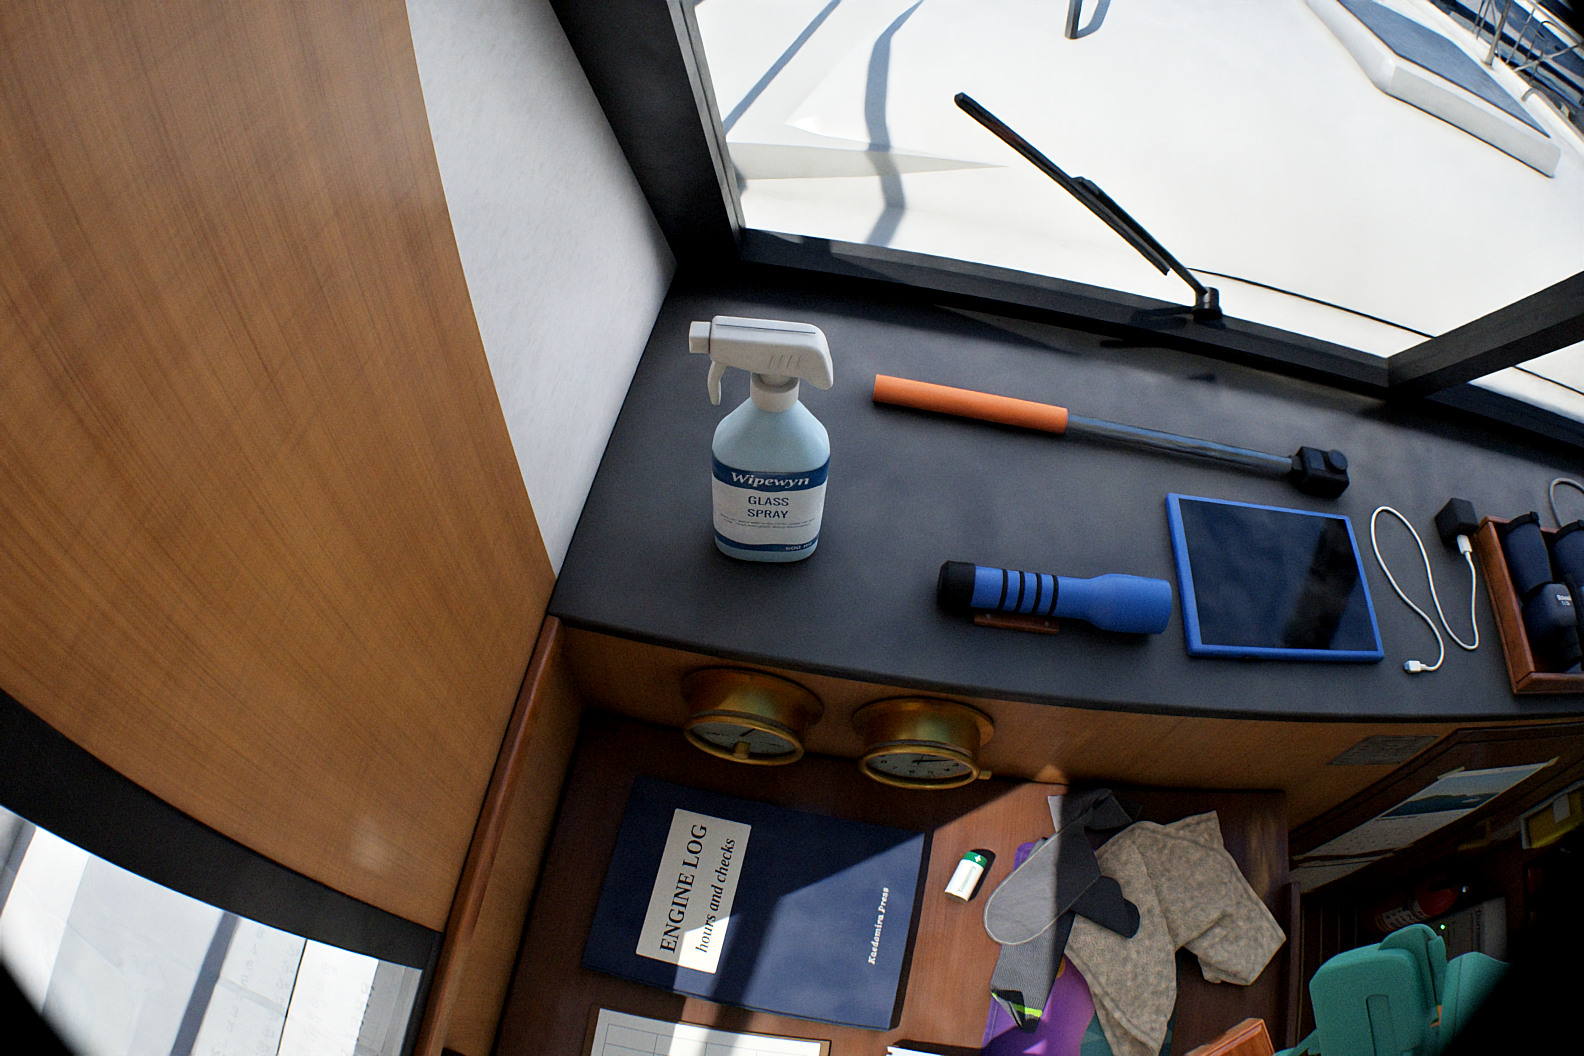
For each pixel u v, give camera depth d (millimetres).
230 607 268
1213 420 831
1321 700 607
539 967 650
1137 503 755
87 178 167
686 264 963
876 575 701
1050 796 768
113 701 200
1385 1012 265
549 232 553
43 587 169
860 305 927
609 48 515
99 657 194
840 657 650
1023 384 854
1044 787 783
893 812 770
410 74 335
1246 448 805
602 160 633
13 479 156
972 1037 610
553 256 570
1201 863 692
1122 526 737
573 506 712
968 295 895
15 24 121
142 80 178
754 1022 626
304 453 312
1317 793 769
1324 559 694
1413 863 1079
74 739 178
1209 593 673
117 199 182
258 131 242
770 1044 608
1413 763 675
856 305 927
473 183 426
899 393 809
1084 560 712
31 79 134
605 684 776
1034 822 758
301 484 313
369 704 387
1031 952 658
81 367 180
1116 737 683
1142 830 714
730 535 678
